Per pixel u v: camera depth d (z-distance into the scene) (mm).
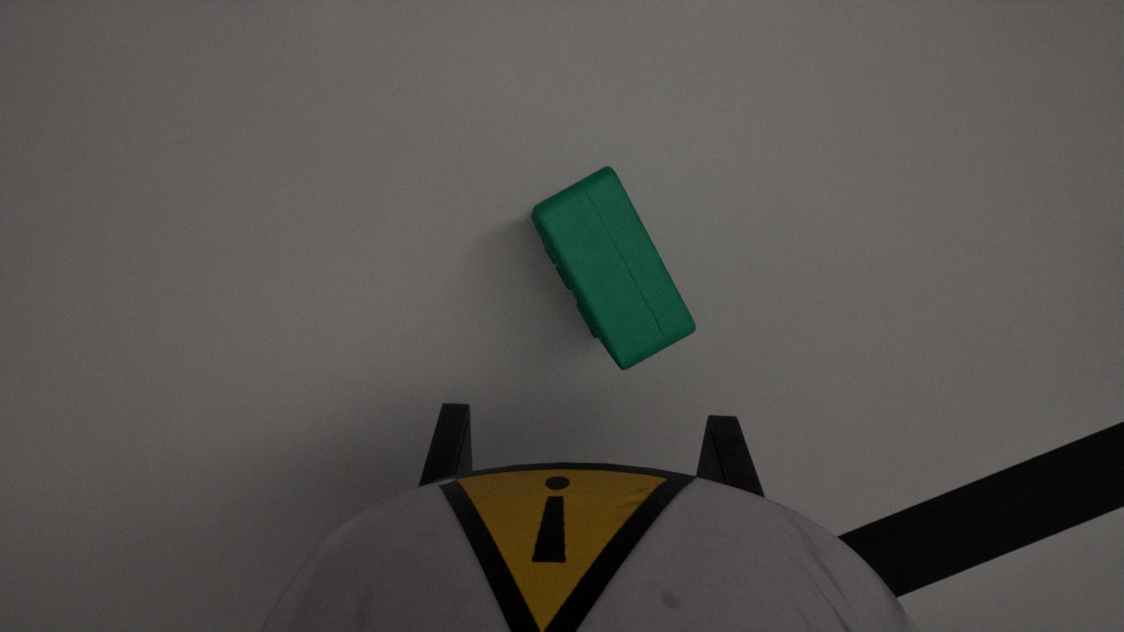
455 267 182
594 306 131
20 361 180
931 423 194
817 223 185
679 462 192
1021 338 192
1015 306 191
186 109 174
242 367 183
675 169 181
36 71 171
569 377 187
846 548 67
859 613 56
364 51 174
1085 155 186
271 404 184
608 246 129
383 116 176
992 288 190
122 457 184
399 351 184
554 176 180
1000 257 189
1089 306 192
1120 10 181
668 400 190
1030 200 187
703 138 181
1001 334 192
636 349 132
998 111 183
